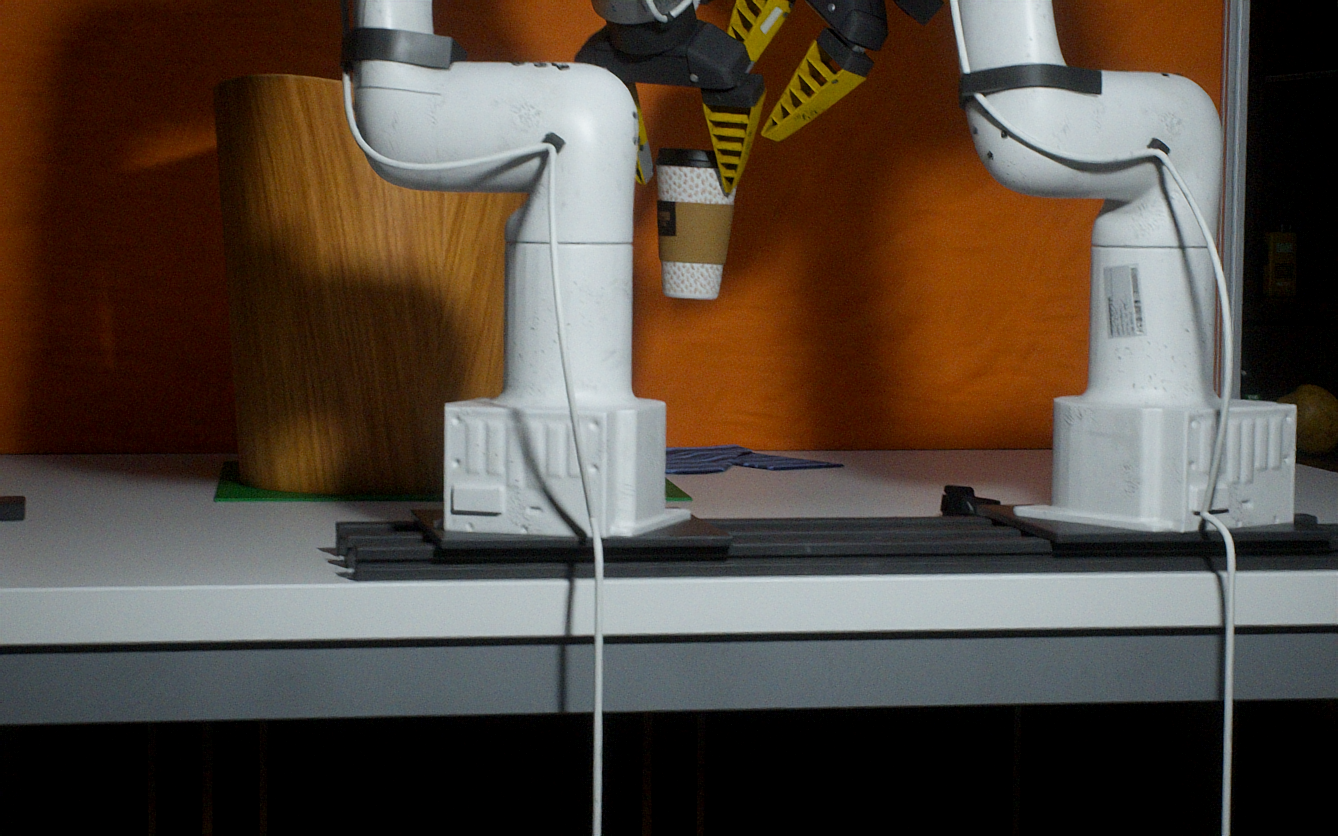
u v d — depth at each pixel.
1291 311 5.253
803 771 3.251
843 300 2.908
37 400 2.788
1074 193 2.001
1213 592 1.988
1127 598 1.978
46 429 2.792
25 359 2.782
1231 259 2.951
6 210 2.768
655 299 2.877
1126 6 2.936
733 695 1.947
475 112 1.947
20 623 1.856
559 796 3.203
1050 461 2.815
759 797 3.244
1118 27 2.936
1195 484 1.979
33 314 2.781
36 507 2.322
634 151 1.970
